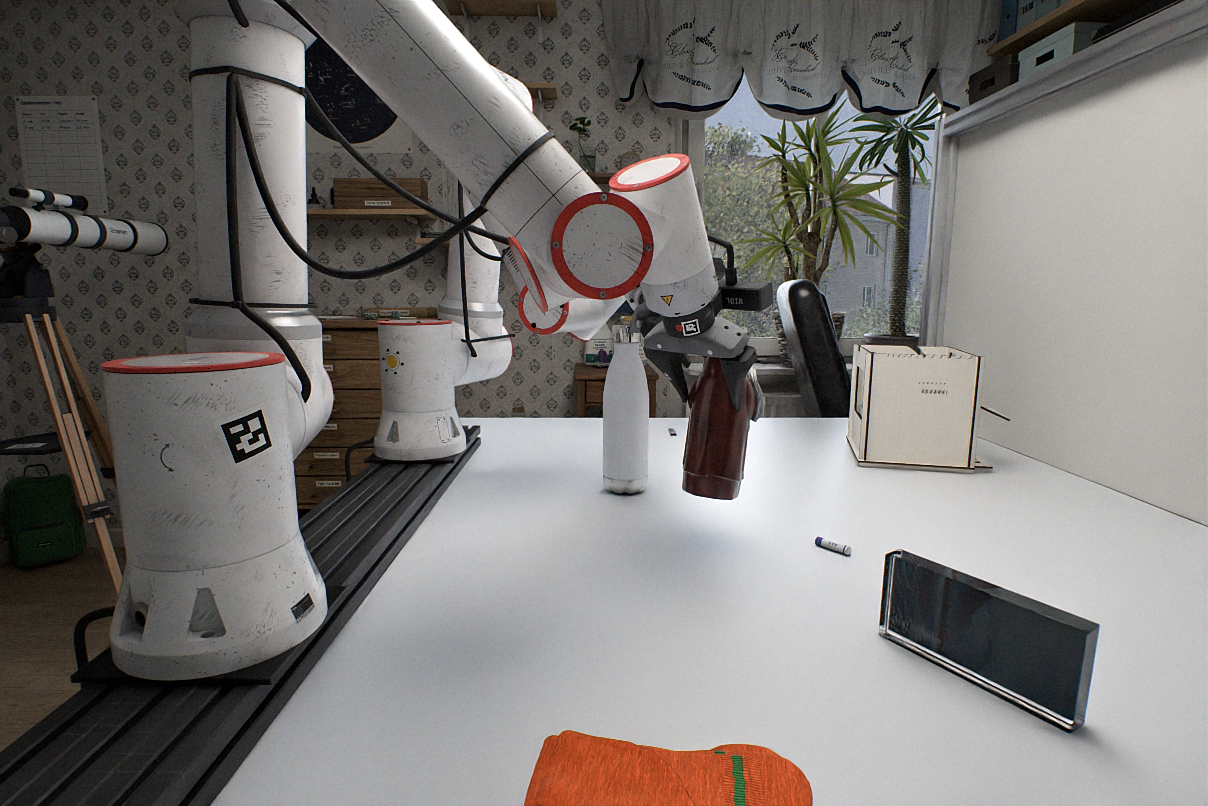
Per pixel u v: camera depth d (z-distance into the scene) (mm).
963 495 978
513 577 696
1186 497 875
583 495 977
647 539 805
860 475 1086
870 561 739
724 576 700
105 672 436
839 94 2322
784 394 2452
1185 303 877
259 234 550
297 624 475
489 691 497
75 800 332
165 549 430
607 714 470
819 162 2376
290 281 576
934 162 1475
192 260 2363
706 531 832
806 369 1828
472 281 1100
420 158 2337
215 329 543
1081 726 453
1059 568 717
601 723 460
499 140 457
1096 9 1885
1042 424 1172
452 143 460
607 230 479
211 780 381
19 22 2203
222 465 435
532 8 2204
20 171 2285
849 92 2286
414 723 459
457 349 1051
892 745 437
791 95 2314
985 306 1348
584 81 2316
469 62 450
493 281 1123
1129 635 574
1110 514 892
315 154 2319
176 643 428
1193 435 865
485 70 458
